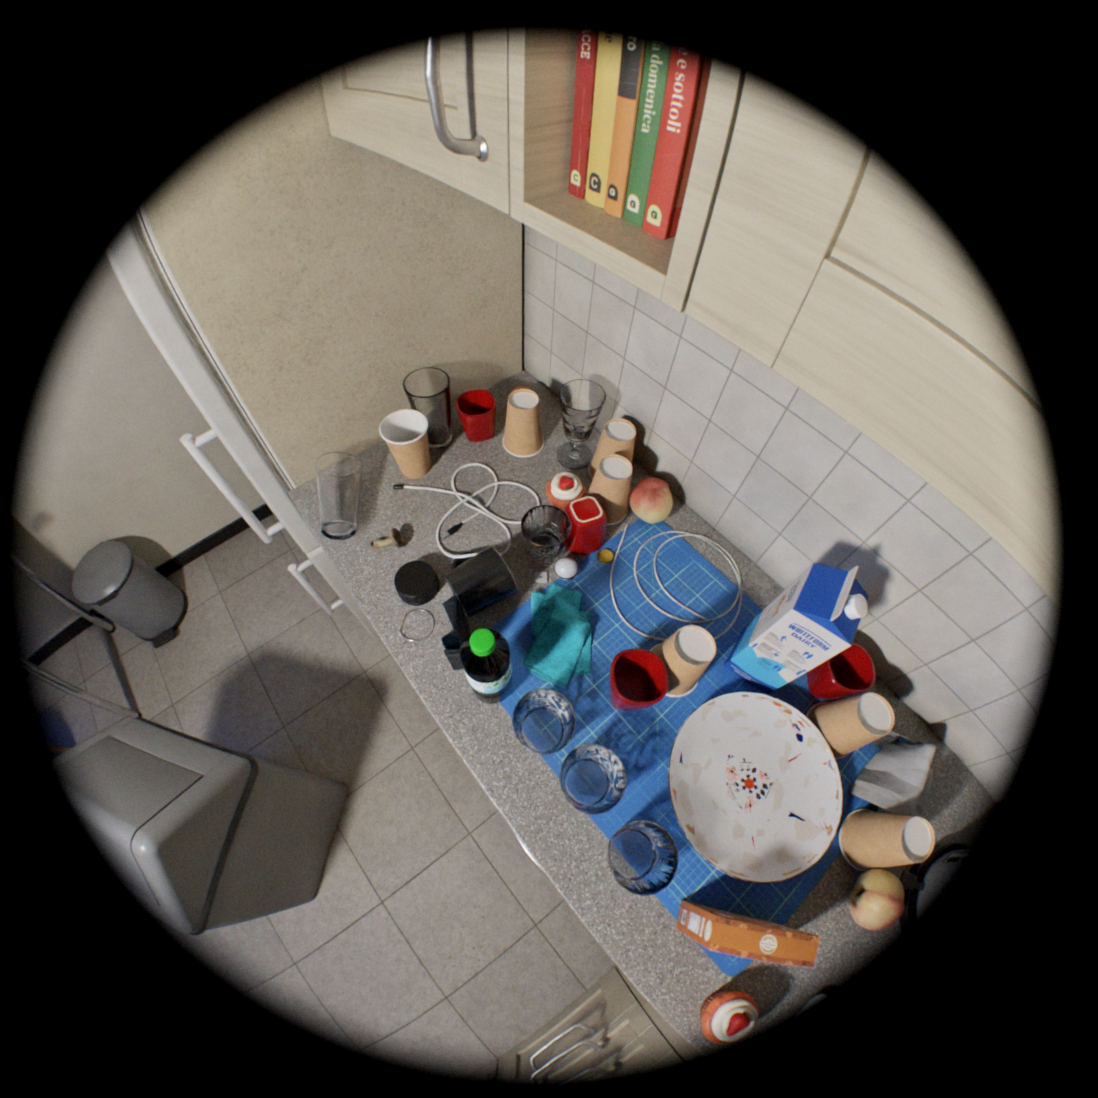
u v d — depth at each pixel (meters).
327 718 1.541
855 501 0.603
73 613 1.585
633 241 0.309
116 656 1.615
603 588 0.800
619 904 0.564
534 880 1.311
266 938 1.185
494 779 0.644
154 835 0.637
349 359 0.790
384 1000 1.123
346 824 1.373
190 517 1.712
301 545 1.073
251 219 0.536
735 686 0.715
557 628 0.723
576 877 0.581
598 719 0.687
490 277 0.855
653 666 0.671
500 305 0.920
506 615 0.773
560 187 0.352
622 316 0.762
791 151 0.182
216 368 0.683
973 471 0.198
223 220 0.514
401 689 1.601
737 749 0.656
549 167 0.332
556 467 0.944
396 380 0.888
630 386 0.844
